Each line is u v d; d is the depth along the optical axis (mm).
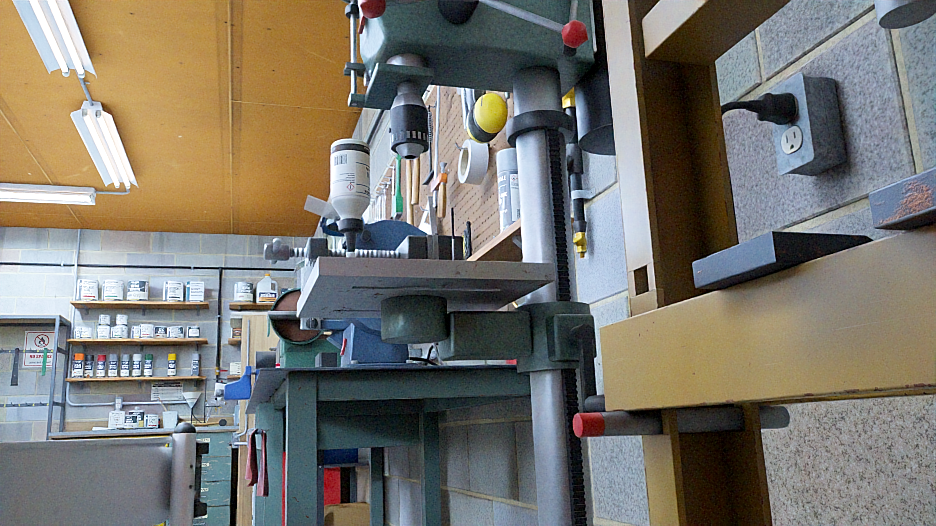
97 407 6187
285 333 2211
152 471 835
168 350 6442
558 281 1023
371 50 1076
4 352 5903
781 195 957
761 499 618
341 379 1377
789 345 435
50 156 4823
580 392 1016
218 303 6621
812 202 905
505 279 890
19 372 6078
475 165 1942
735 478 650
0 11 3212
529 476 1750
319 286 885
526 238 1066
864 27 834
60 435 5520
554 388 1003
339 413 2340
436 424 2417
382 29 1014
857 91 842
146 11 3258
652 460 630
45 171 5083
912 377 355
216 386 6117
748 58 1025
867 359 381
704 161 705
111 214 6079
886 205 353
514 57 1077
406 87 1058
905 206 343
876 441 806
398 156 2990
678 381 543
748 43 1026
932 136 749
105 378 6071
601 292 1425
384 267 850
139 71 3777
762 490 619
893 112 795
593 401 909
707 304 512
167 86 3948
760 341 459
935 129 746
